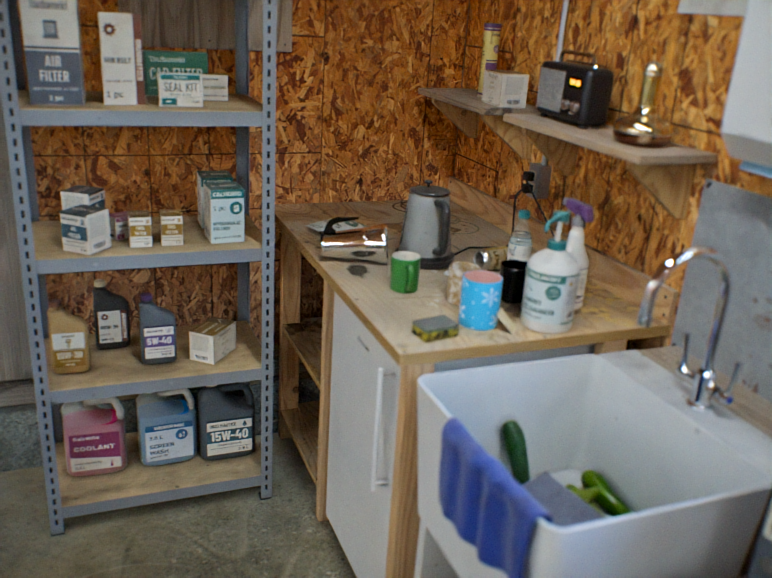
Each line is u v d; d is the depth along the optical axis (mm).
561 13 2310
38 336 2172
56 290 2668
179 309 2852
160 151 2628
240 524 2514
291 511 2593
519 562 1277
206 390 2600
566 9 2263
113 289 2737
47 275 2639
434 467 1640
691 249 1473
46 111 1980
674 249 1939
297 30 2650
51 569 2271
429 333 1756
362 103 2825
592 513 1577
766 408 1659
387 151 2927
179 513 2547
